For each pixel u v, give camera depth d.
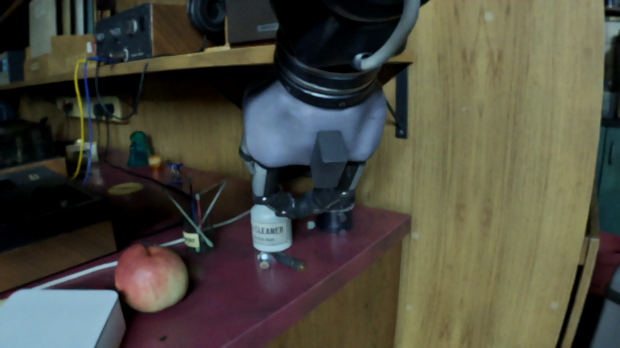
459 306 0.675
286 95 0.222
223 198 0.822
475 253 0.641
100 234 0.530
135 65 0.682
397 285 0.725
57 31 1.140
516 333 0.613
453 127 0.627
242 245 0.600
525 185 0.570
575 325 0.604
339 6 0.147
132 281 0.385
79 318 0.319
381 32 0.172
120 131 1.329
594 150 0.494
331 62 0.179
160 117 1.144
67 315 0.321
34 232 0.448
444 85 0.622
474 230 0.636
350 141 0.241
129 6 1.159
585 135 0.499
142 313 0.415
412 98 0.662
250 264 0.539
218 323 0.404
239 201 0.802
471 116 0.605
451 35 0.597
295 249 0.584
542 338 0.583
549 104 0.525
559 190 0.537
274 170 0.268
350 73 0.194
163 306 0.406
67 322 0.311
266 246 0.572
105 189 0.892
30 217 0.454
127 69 0.703
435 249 0.687
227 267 0.530
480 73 0.582
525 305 0.596
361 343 0.637
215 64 0.544
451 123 0.628
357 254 0.562
